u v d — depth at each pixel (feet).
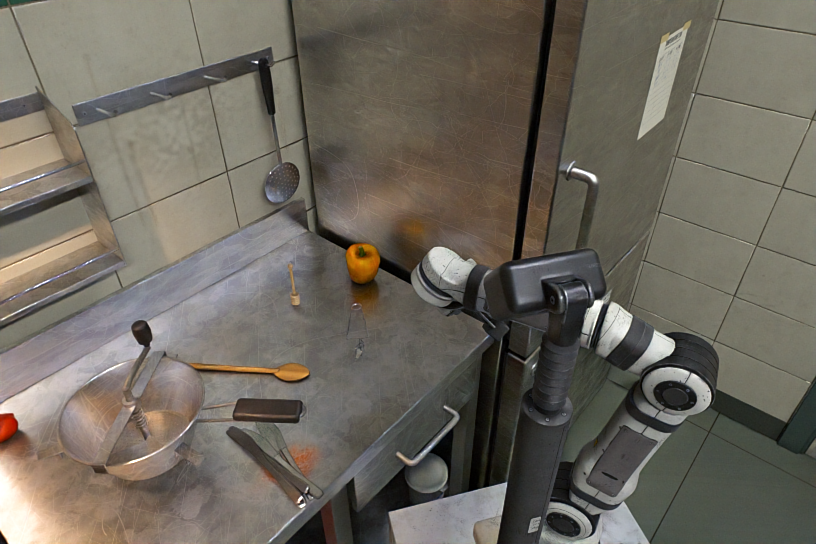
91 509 3.029
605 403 7.151
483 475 5.263
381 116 3.937
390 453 3.601
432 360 3.858
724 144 5.545
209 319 4.201
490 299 1.831
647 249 6.628
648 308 6.988
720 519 5.941
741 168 5.545
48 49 3.110
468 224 3.873
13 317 3.189
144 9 3.405
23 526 2.958
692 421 6.925
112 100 3.454
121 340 4.035
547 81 3.010
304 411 2.859
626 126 3.802
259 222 4.643
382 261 4.729
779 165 5.317
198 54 3.773
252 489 3.113
